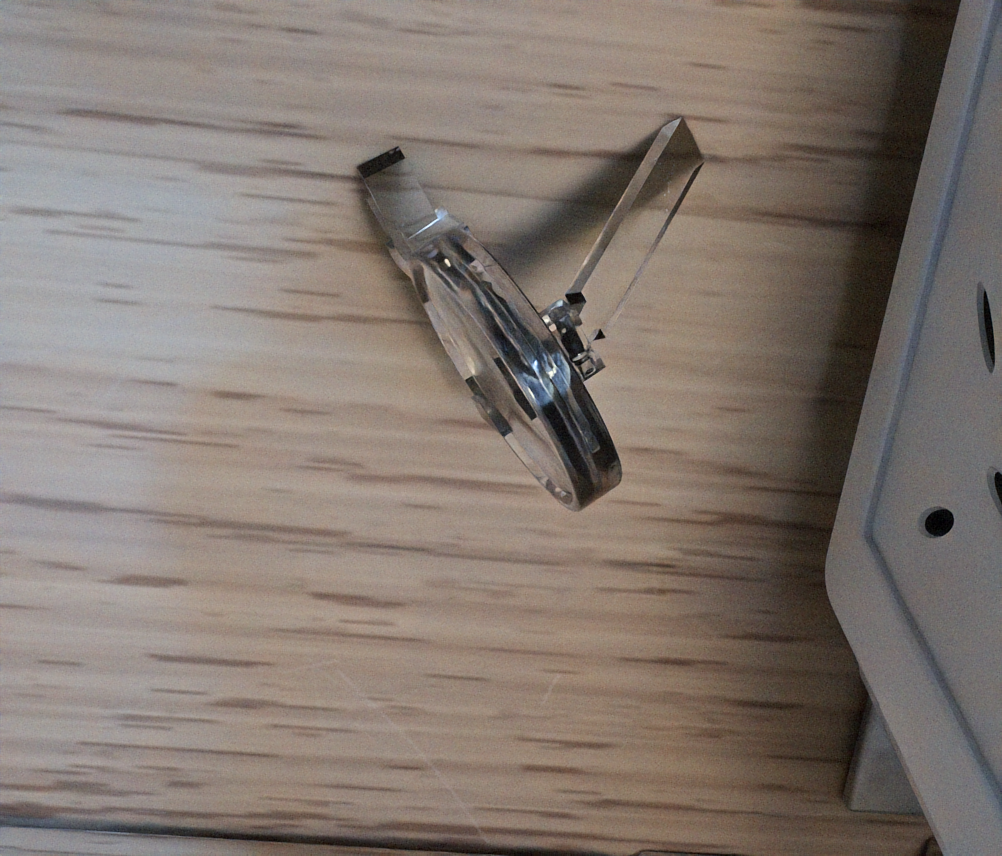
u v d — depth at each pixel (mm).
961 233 262
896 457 274
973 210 259
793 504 301
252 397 287
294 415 289
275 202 278
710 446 297
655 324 290
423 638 302
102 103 272
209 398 287
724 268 288
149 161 275
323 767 308
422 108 276
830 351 294
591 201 283
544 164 281
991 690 246
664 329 290
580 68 277
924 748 257
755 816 318
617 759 312
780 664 310
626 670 308
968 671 251
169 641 298
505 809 313
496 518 297
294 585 297
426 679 305
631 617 305
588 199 283
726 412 295
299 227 280
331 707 304
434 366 289
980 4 259
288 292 283
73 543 292
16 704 299
